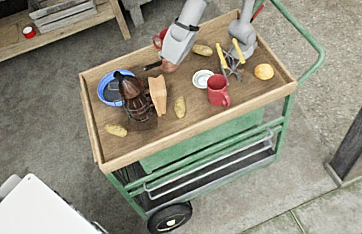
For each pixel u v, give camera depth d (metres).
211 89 1.152
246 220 1.728
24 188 1.073
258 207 1.755
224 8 2.750
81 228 0.960
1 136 2.367
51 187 2.053
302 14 2.542
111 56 2.658
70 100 2.454
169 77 1.352
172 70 1.339
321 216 1.676
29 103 2.510
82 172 2.075
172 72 1.357
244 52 1.326
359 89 2.067
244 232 1.697
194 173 1.714
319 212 1.689
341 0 2.552
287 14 1.302
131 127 1.237
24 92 2.589
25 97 2.555
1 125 2.429
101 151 1.180
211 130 1.207
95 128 1.232
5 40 2.577
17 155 2.244
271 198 1.771
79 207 1.941
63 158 2.163
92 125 1.218
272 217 1.716
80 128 2.283
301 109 2.057
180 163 1.310
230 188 1.842
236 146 1.392
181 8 2.854
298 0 2.641
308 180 1.792
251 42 1.253
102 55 2.684
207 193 1.848
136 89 1.116
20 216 1.018
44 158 2.190
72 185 2.034
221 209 1.783
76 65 2.667
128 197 1.365
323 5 2.557
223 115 1.149
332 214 1.673
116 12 2.512
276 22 2.544
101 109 1.316
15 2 2.751
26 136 2.327
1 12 2.772
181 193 1.663
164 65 1.331
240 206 1.775
